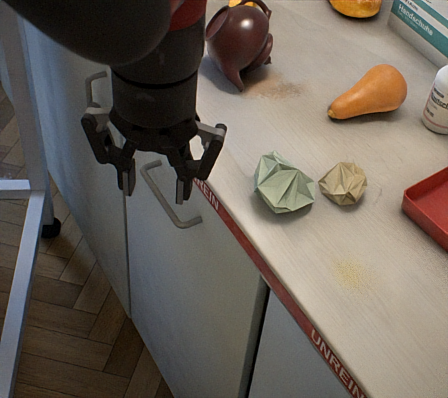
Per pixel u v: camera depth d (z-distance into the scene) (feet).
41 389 4.714
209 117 2.804
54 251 5.634
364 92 2.876
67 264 5.554
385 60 3.359
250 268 2.594
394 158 2.782
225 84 2.999
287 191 2.379
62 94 4.458
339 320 2.126
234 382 3.210
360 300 2.198
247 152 2.671
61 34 1.123
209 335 3.320
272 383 2.778
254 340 2.916
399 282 2.281
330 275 2.259
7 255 5.532
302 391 2.532
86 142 4.295
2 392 3.992
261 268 2.337
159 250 3.617
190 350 3.708
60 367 4.860
